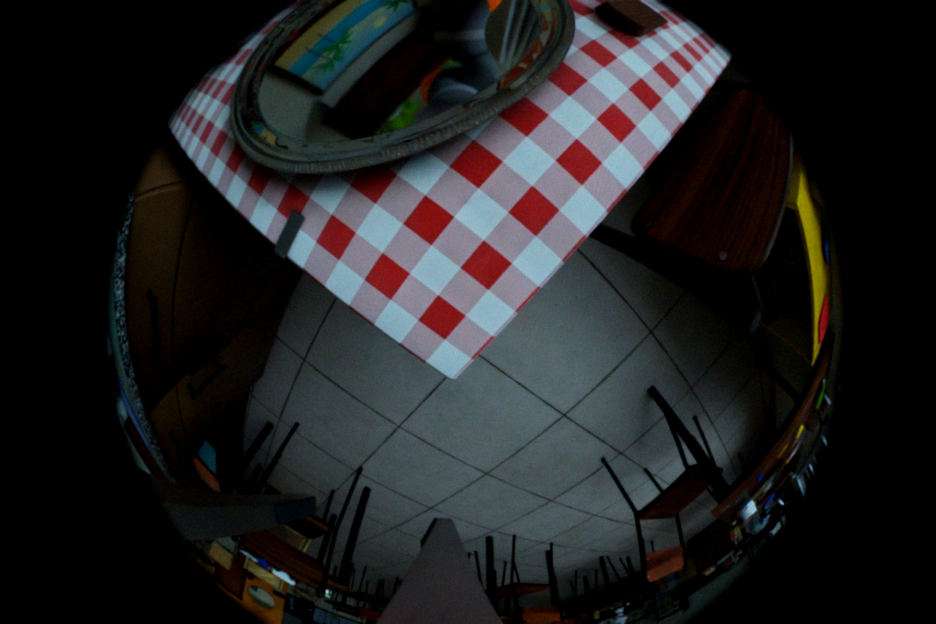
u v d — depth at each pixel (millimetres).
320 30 101
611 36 113
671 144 739
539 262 195
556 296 988
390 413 1191
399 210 181
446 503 1472
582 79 139
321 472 1410
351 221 183
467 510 1504
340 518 1044
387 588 2742
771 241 110
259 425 1287
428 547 65
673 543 2372
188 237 233
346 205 178
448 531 82
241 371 742
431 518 1558
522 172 171
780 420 1180
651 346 1066
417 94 146
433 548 64
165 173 122
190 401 417
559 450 1285
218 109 117
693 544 2375
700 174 194
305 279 959
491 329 214
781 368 938
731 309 130
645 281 960
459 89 145
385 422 1214
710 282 152
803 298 429
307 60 119
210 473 888
